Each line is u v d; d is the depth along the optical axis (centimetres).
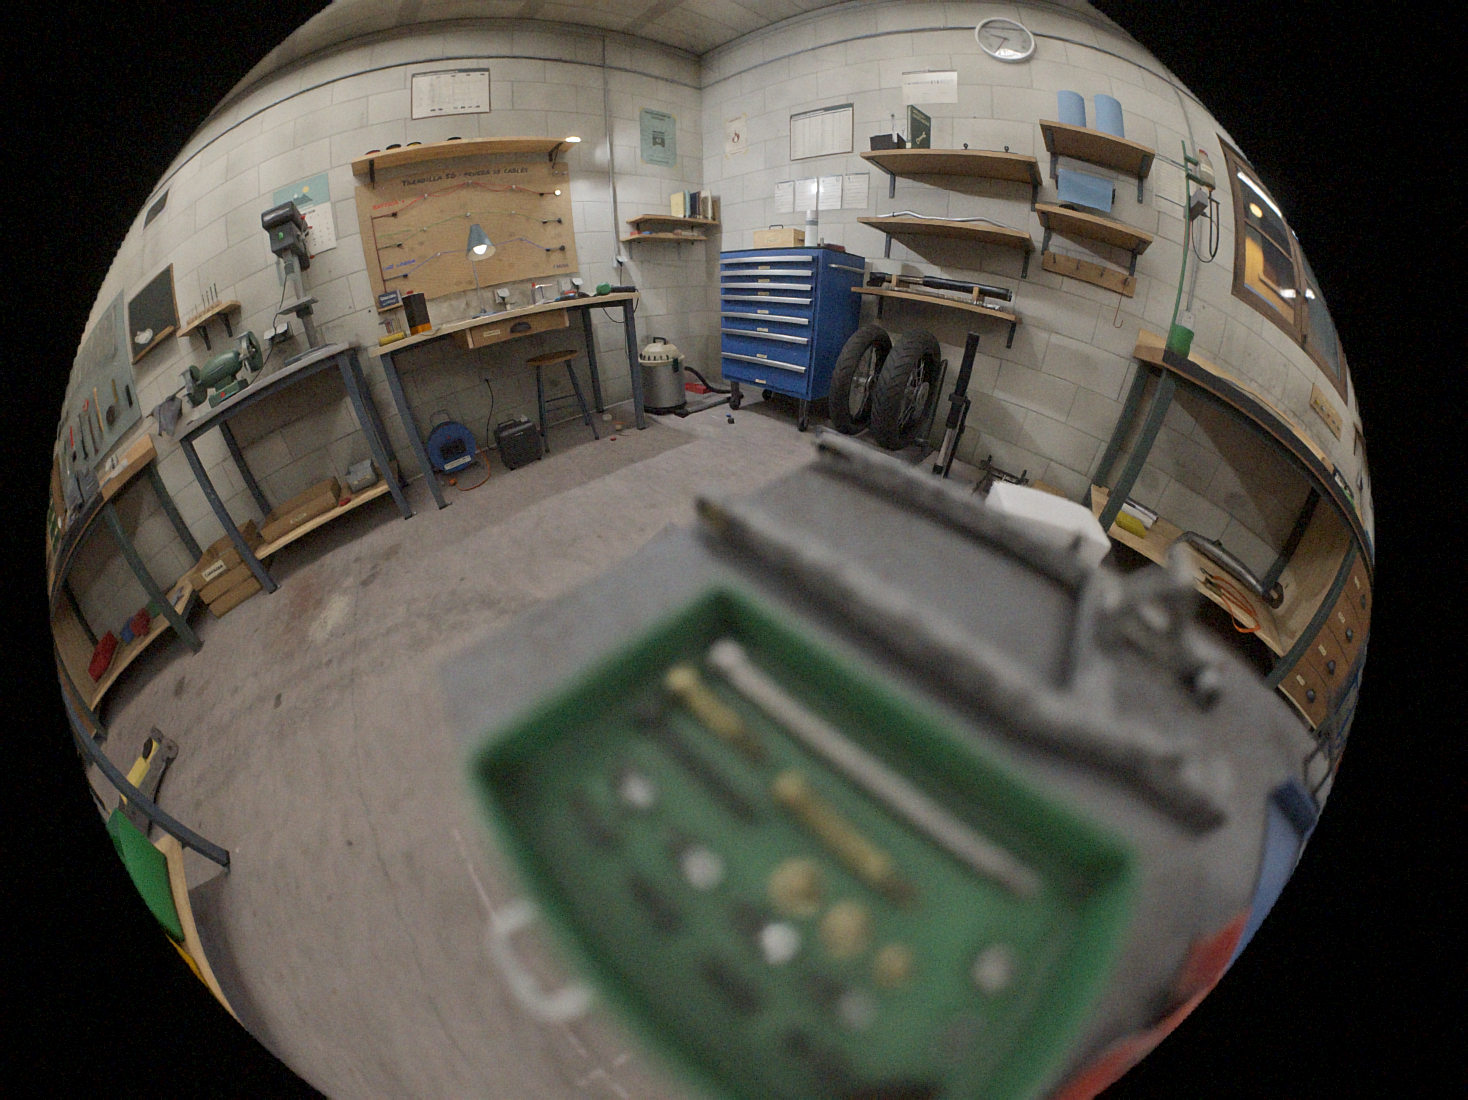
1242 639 65.7
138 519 55.1
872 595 25.9
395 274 123.0
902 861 15.1
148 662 58.4
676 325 257.5
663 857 16.3
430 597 107.6
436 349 159.4
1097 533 55.6
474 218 133.5
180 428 68.0
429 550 128.0
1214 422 69.5
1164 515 103.4
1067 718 16.8
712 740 21.7
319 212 78.5
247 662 77.4
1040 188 83.6
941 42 59.6
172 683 58.1
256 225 56.7
